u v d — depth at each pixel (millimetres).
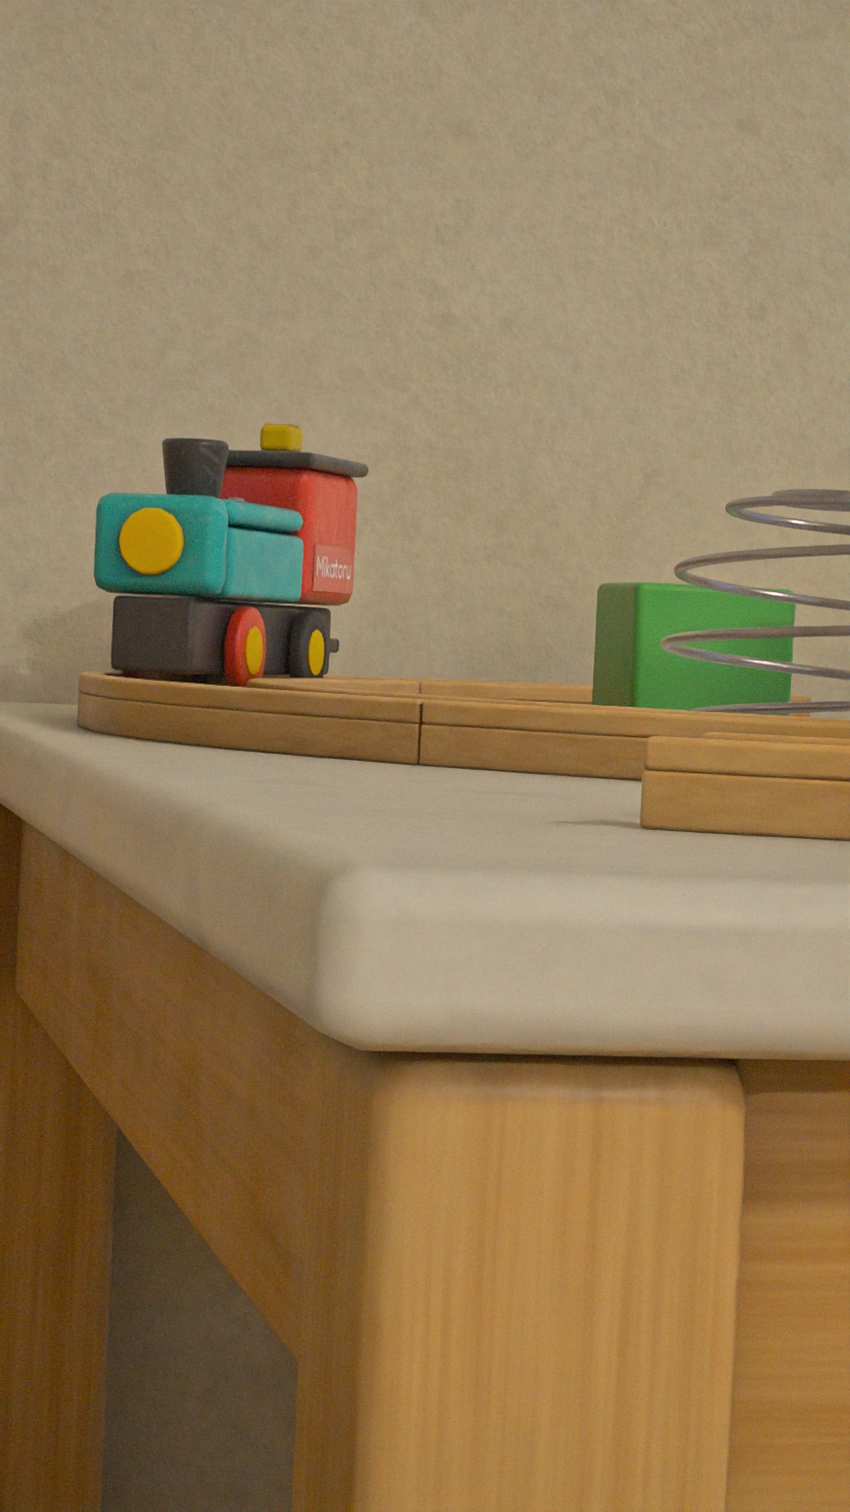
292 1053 496
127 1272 1032
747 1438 391
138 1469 1035
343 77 1030
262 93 1025
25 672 1018
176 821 480
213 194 1023
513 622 1047
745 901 368
